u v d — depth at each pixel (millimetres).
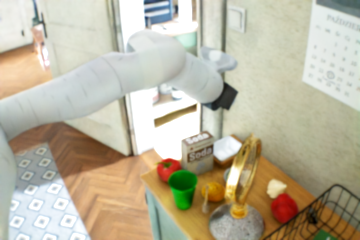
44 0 2229
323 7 700
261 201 927
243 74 1085
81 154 2560
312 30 757
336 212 882
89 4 1949
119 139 2471
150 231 1899
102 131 2577
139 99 2301
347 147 784
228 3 1020
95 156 2535
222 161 1038
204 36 1180
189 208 920
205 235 834
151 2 2468
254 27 956
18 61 4507
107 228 1920
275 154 1071
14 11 4780
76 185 2253
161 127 2852
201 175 1038
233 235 791
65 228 1905
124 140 2433
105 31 1960
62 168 2414
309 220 796
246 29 991
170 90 3039
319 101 827
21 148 2644
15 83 3823
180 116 2991
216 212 872
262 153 1135
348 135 770
